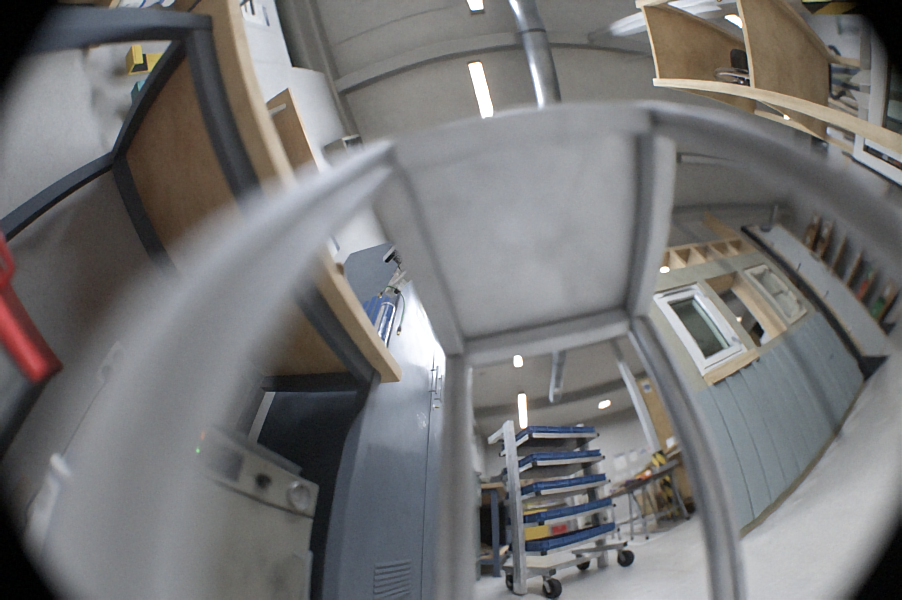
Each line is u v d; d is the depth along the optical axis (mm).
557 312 433
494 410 5065
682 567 332
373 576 380
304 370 683
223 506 179
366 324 574
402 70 1625
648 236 295
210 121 209
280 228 85
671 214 2256
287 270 87
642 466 4340
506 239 347
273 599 133
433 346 1475
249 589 113
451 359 446
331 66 1450
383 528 526
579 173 281
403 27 1341
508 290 403
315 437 650
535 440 1420
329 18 1162
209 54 140
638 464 4427
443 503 262
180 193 312
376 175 195
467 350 455
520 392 4271
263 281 76
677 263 1608
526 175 289
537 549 882
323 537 400
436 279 350
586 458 1328
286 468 381
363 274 1361
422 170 287
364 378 600
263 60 713
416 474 847
